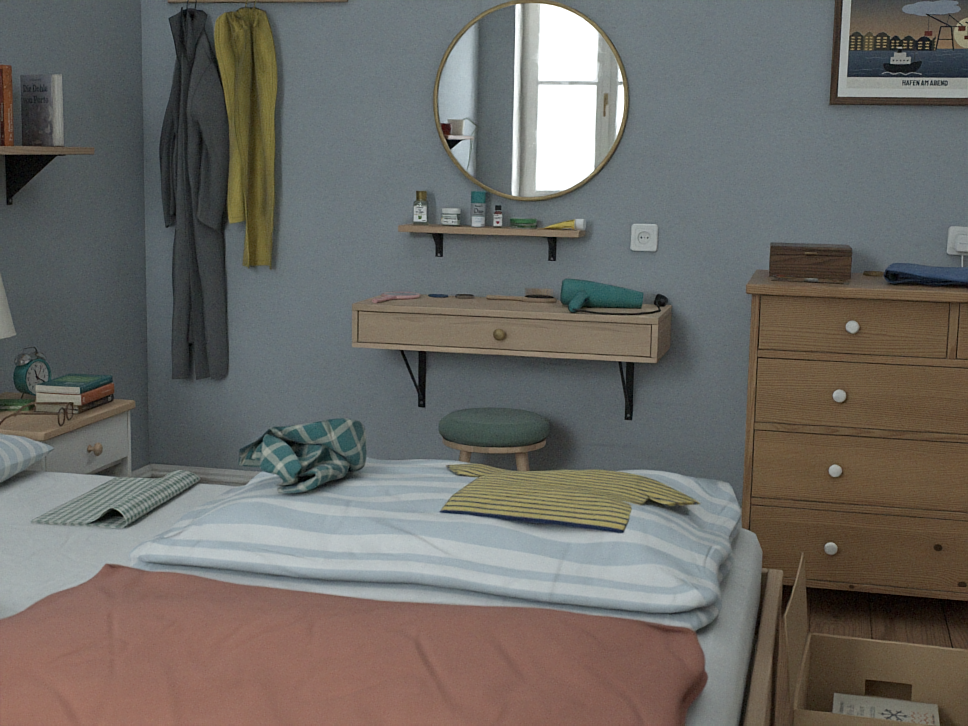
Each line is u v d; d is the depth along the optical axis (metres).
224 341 4.603
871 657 2.784
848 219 4.124
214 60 4.457
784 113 4.124
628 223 4.277
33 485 3.069
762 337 3.741
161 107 4.579
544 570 2.253
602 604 2.181
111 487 3.039
